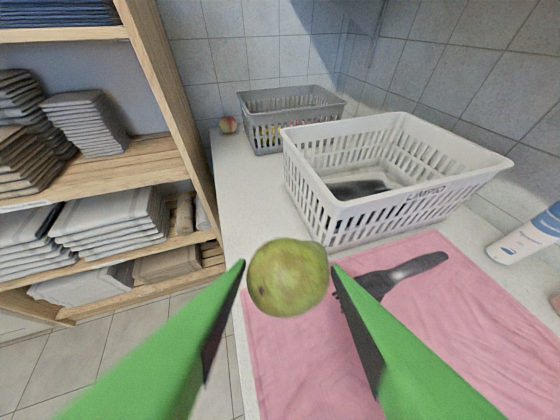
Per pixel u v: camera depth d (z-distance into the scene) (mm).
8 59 624
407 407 53
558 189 402
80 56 666
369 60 773
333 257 445
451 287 393
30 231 689
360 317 84
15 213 749
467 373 299
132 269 1173
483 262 432
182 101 728
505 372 299
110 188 606
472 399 53
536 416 267
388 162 664
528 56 401
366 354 75
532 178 434
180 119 610
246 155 773
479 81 483
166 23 689
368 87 828
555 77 375
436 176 520
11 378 959
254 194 604
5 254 704
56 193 588
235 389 922
